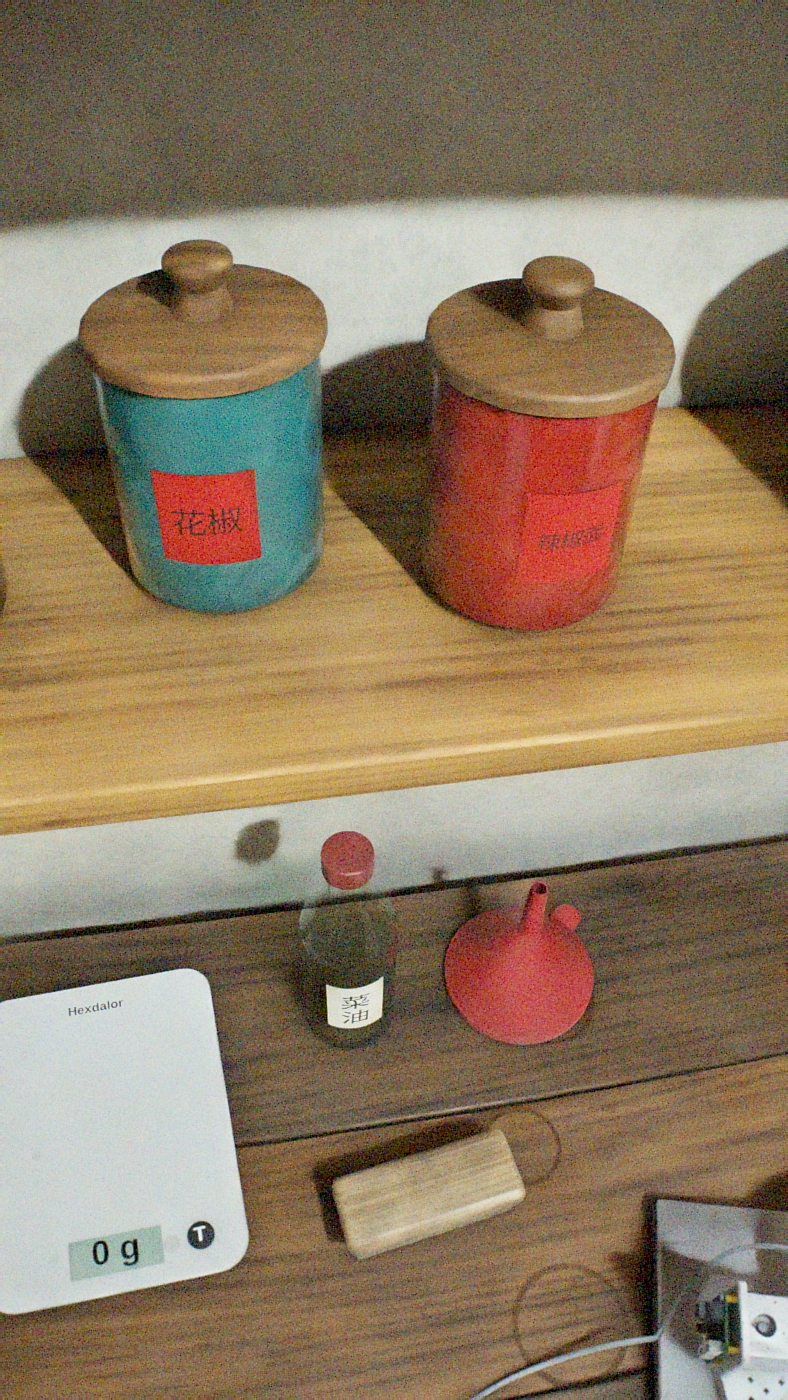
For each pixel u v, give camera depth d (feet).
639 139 1.532
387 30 1.364
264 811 2.615
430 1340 2.050
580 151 1.533
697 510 1.684
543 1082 2.434
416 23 1.363
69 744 1.320
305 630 1.470
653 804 2.895
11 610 1.486
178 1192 2.185
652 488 1.721
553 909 2.757
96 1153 2.234
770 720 1.396
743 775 2.868
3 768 1.291
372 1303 2.096
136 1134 2.267
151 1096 2.327
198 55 1.348
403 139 1.480
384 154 1.492
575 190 1.579
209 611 1.464
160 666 1.417
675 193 1.606
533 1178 2.281
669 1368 1.965
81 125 1.388
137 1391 1.967
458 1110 2.389
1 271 1.520
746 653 1.462
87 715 1.354
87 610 1.489
